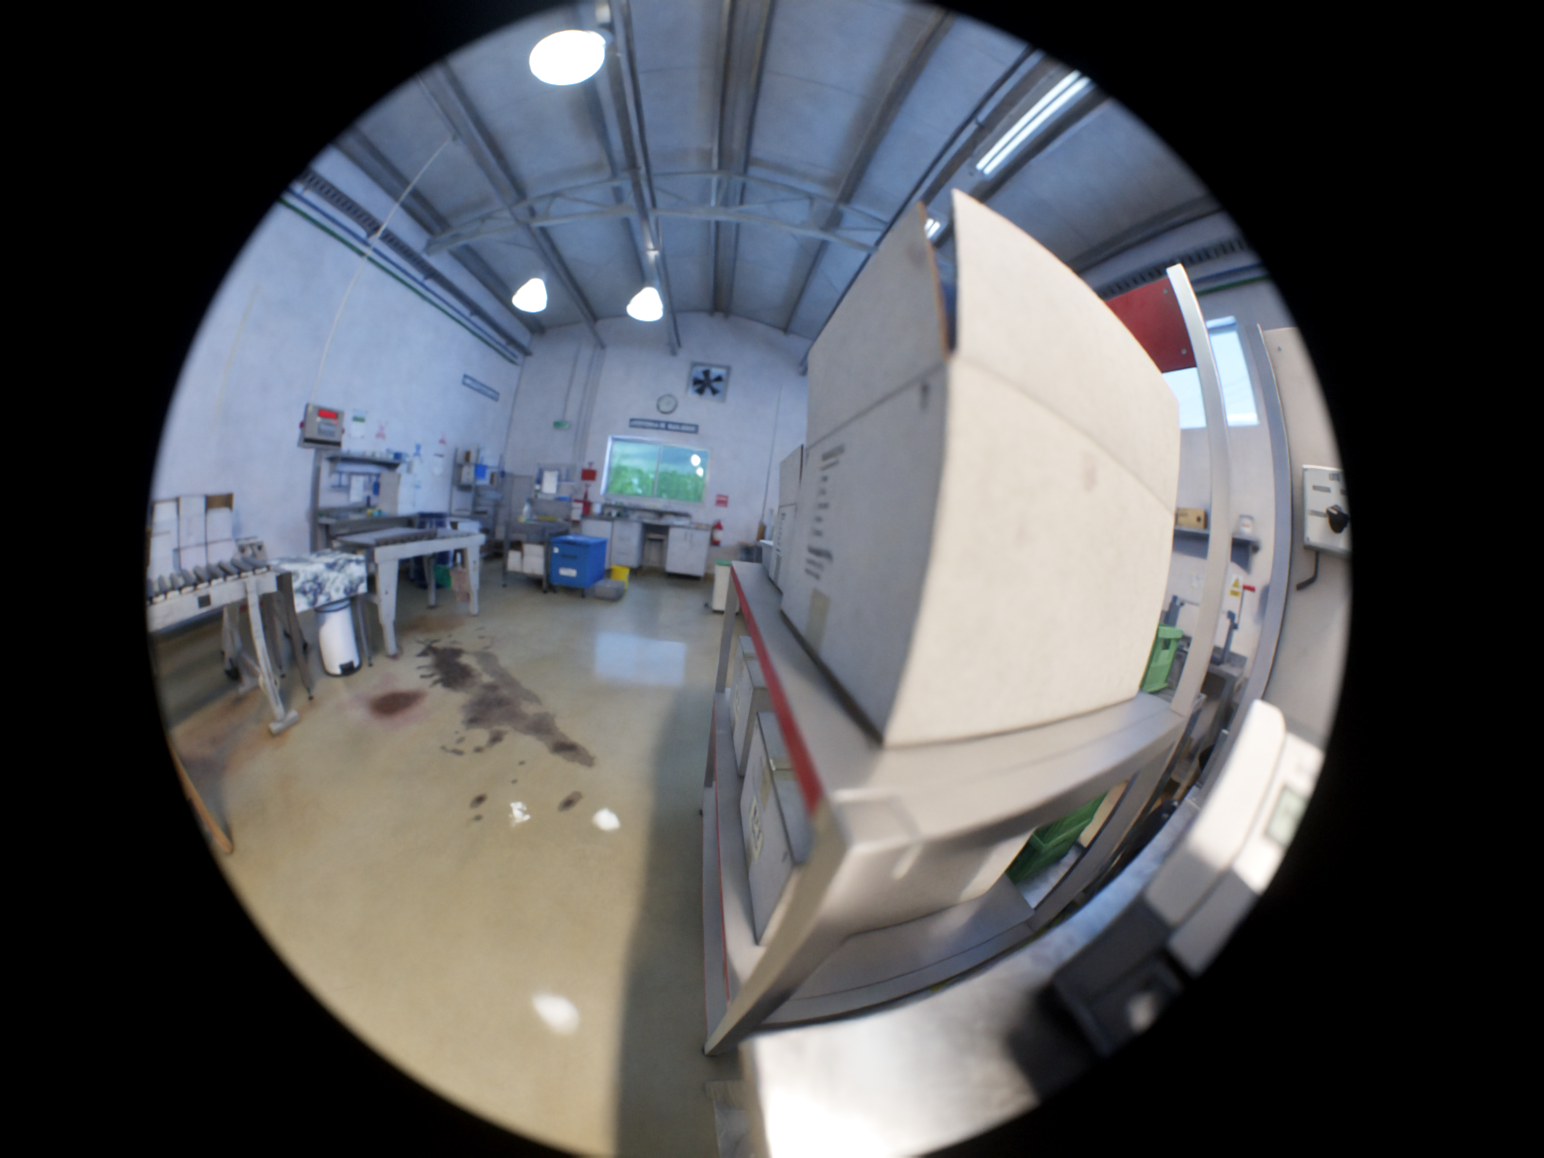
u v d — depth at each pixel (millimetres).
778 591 606
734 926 312
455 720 1210
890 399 203
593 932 544
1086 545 168
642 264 3737
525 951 408
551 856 754
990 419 145
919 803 125
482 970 293
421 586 2784
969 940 248
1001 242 114
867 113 987
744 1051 58
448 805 762
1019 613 168
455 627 2169
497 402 4696
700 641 2986
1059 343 136
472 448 4018
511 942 416
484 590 3242
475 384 3943
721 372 5716
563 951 454
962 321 132
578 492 5632
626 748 1414
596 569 3914
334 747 647
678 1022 334
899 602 179
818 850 127
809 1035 61
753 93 937
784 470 648
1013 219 1500
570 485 4017
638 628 3052
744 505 6021
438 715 1188
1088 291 122
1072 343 136
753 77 744
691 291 4632
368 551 2544
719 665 1002
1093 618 182
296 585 703
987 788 131
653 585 4936
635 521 5281
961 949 237
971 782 137
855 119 1095
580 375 5290
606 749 1373
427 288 2102
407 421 2780
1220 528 135
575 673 2002
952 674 168
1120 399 149
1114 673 203
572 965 422
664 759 1395
